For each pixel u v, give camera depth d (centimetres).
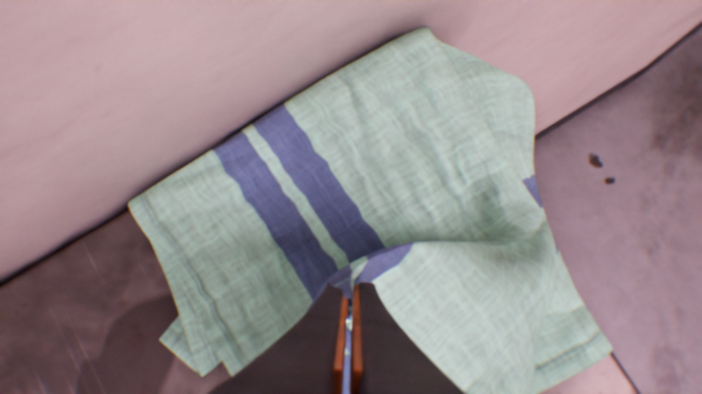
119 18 12.0
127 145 17.5
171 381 19.8
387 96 19.7
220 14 14.0
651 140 111.8
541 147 112.7
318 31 17.8
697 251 106.6
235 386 5.2
